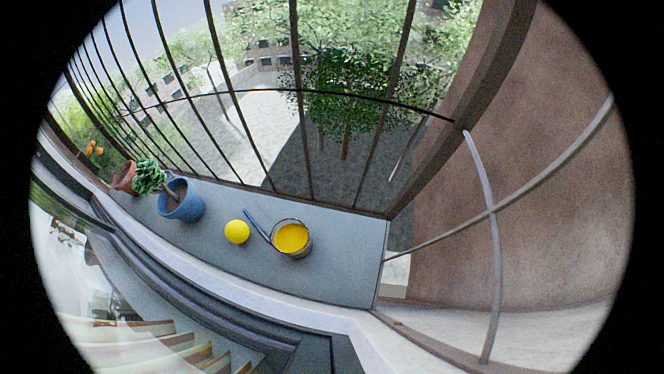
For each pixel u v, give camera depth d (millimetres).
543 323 70
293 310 246
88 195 278
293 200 463
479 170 127
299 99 196
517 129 378
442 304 630
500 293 70
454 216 788
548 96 184
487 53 79
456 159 854
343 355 141
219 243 391
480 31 390
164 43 91
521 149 369
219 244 390
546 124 232
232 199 458
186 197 335
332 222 436
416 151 1607
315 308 266
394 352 102
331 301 339
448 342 116
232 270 360
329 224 433
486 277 440
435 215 1004
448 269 703
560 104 146
